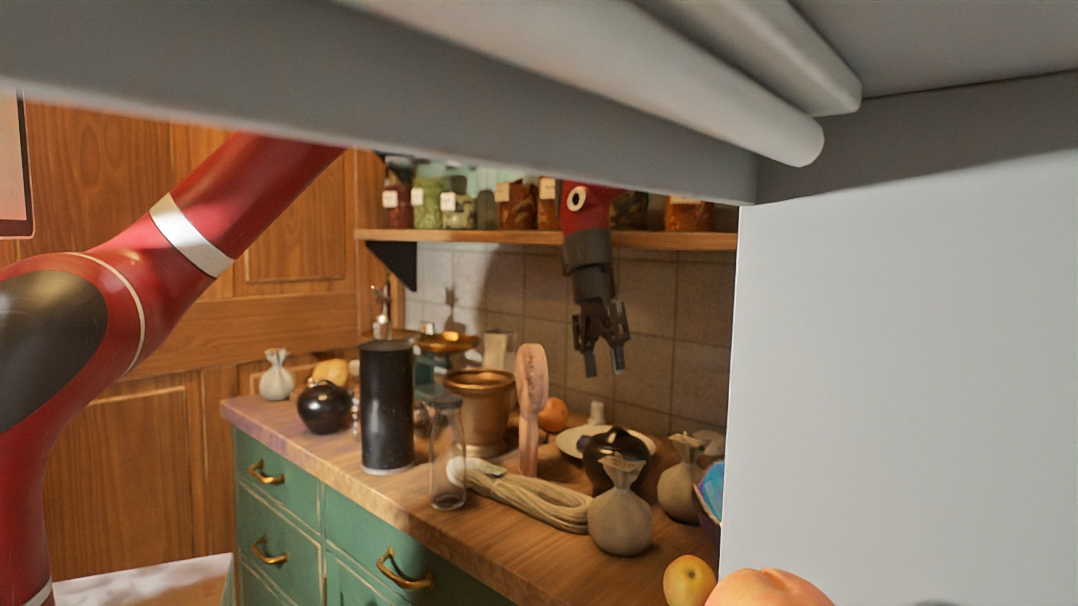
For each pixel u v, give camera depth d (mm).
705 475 782
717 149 317
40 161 1172
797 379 362
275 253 1561
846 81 259
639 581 691
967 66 265
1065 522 280
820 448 355
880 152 322
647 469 889
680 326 1185
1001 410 294
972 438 303
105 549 1317
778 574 309
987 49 242
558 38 126
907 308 319
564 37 127
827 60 232
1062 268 274
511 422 1196
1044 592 287
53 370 488
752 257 376
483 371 1162
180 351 1397
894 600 333
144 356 639
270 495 1276
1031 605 291
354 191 1735
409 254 1771
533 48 125
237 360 1503
